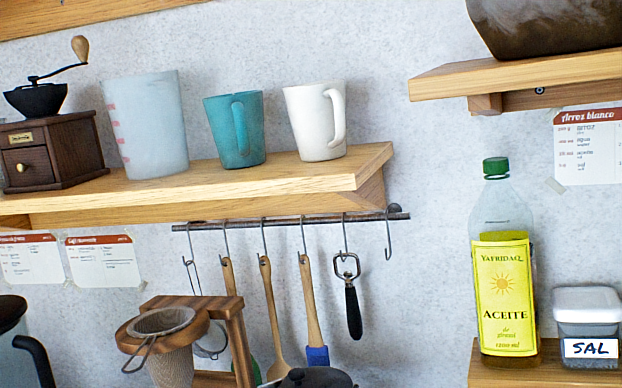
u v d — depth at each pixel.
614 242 0.827
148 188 0.785
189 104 0.977
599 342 0.768
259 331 1.050
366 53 0.866
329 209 0.922
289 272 1.000
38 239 1.153
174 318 0.856
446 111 0.852
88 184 0.899
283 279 1.007
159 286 1.093
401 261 0.933
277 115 0.934
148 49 0.975
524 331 0.793
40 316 1.206
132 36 0.978
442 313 0.934
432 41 0.834
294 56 0.901
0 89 1.090
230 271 0.963
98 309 1.153
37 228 1.116
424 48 0.839
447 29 0.823
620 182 0.804
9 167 0.909
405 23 0.839
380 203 0.874
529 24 0.576
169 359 0.797
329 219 0.907
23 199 0.851
